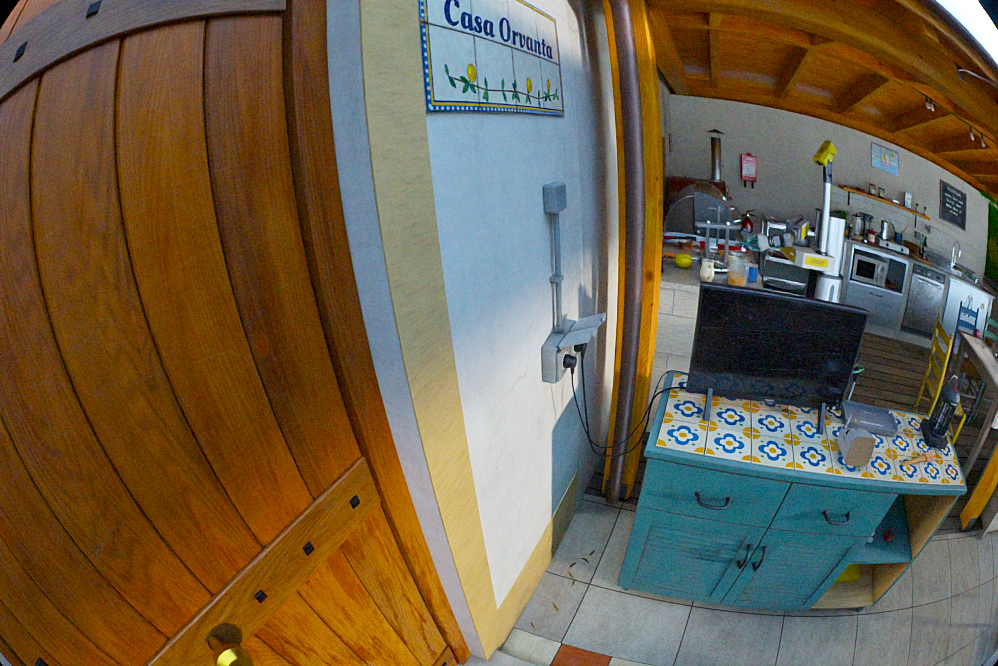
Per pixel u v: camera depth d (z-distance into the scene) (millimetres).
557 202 947
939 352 1319
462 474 802
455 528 809
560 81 933
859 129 2661
